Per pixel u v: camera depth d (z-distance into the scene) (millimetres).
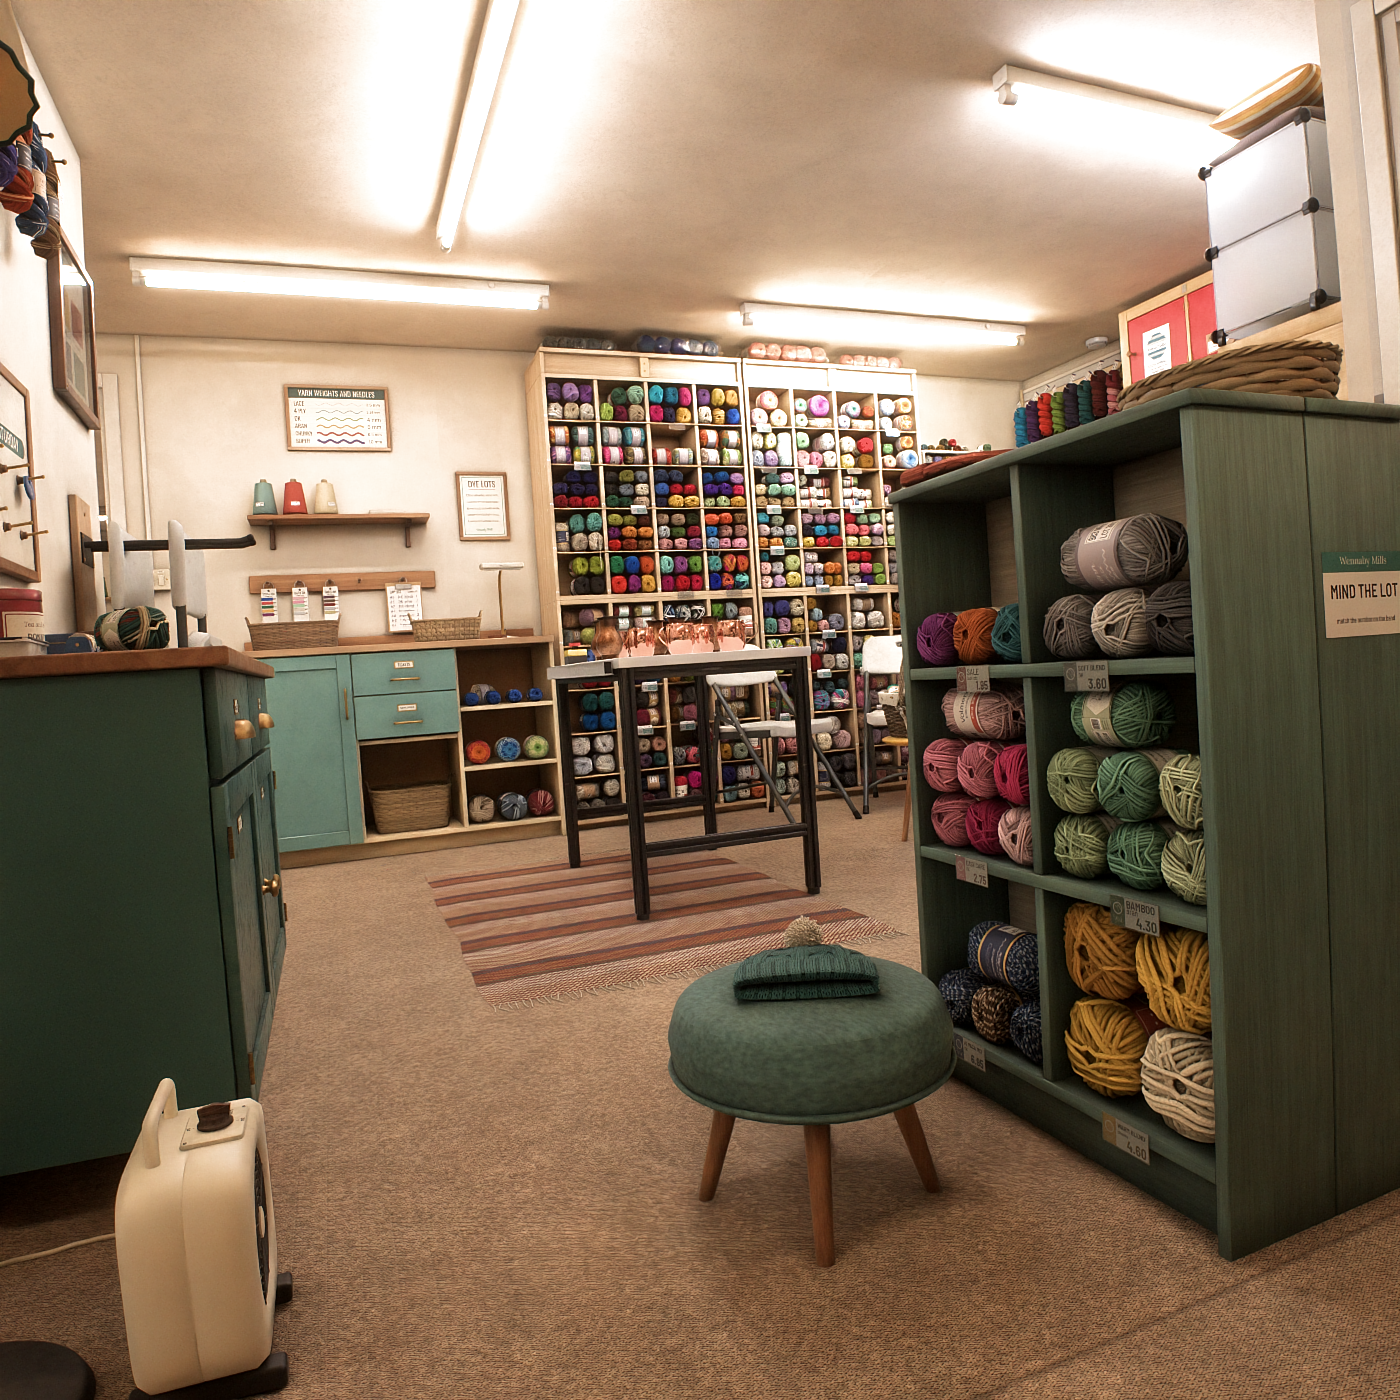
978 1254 1096
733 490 4690
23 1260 1183
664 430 4672
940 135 2943
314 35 2278
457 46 2367
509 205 3212
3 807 1215
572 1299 1065
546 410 4342
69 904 1243
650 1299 1057
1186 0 2345
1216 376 1147
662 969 2255
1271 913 1060
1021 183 3282
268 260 3474
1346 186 2139
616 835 4222
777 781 4780
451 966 2398
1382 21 2022
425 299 3735
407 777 4466
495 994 2153
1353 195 2126
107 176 2813
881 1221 1178
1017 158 3108
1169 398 1037
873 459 5024
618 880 3266
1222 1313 959
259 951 1707
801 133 2887
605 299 4095
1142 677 1328
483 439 4613
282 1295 1078
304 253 3443
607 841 4083
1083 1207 1173
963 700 1469
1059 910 1313
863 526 4955
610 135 2829
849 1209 1210
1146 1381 877
